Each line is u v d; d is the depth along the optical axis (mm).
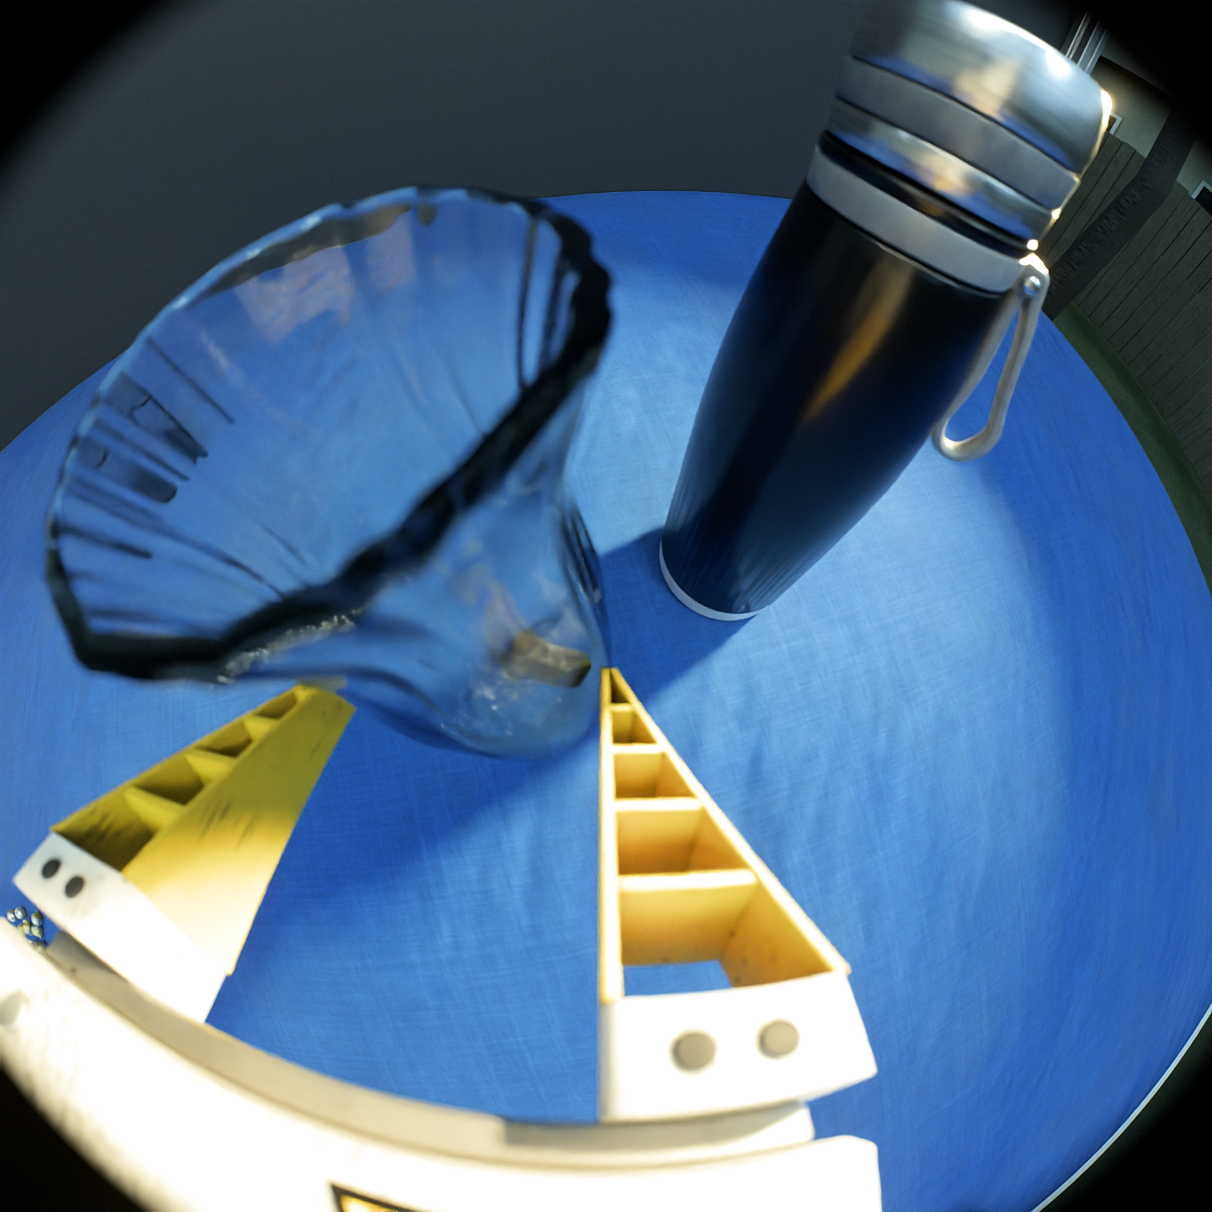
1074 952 158
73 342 276
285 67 162
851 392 85
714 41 234
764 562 160
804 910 186
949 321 63
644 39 232
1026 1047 135
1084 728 216
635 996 171
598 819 202
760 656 231
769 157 381
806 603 241
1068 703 222
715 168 396
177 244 271
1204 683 226
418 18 168
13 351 212
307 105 211
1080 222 1660
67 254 182
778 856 196
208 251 302
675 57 254
